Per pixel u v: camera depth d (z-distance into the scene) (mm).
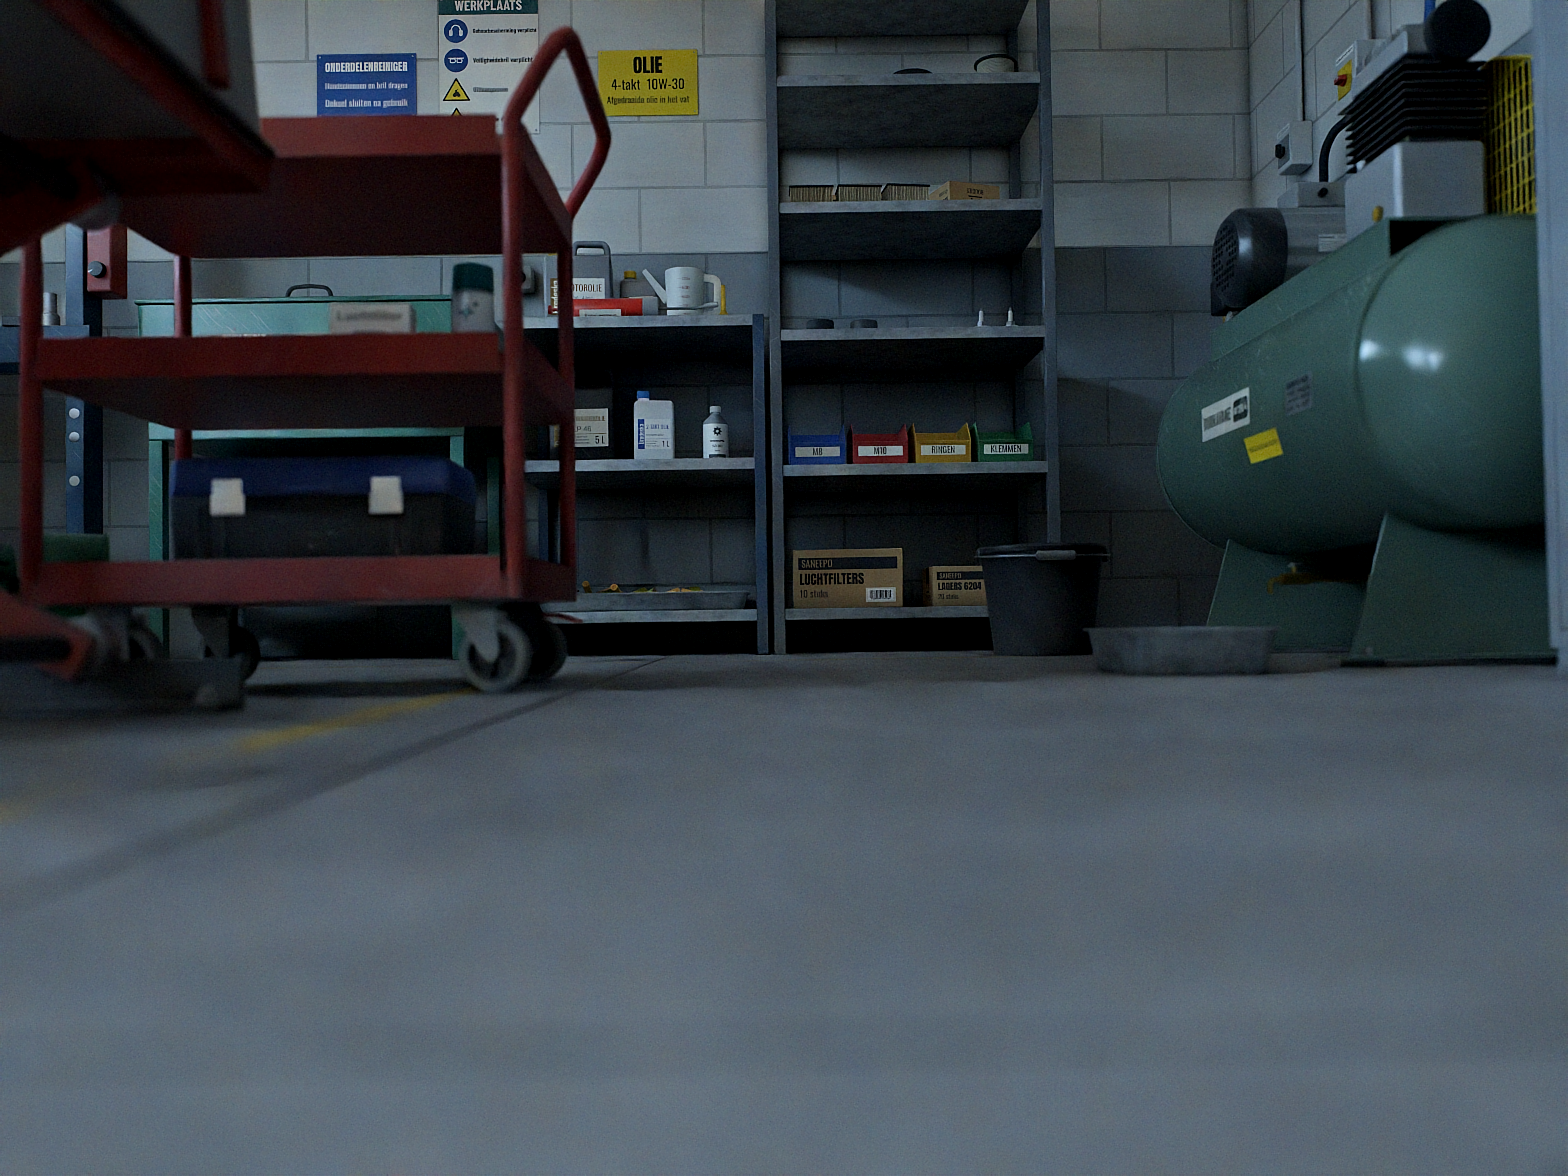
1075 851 503
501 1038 288
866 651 3427
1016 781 716
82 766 868
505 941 375
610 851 518
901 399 3739
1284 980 323
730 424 3735
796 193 3384
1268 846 507
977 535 3730
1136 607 3726
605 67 3756
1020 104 3448
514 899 431
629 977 335
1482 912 392
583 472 3298
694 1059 272
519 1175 216
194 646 3715
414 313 1752
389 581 1652
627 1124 237
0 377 3732
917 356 3518
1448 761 778
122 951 370
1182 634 1854
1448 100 2125
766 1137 230
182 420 2008
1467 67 2143
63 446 3728
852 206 3300
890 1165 218
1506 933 366
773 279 3292
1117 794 658
